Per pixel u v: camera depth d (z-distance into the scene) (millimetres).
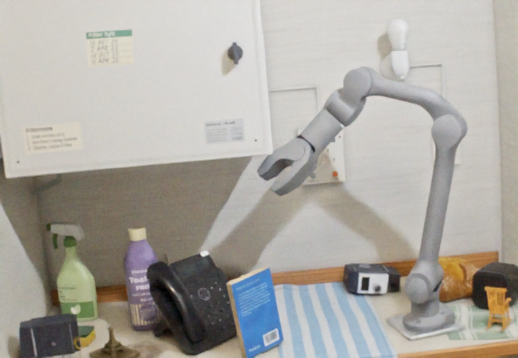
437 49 2067
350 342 1741
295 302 2035
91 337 1873
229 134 1704
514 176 2012
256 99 1692
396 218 2148
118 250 2154
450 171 1686
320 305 1996
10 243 1843
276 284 2160
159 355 1769
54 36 1661
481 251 2169
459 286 1920
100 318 2042
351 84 1728
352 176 2126
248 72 1681
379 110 2094
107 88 1683
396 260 2170
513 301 1845
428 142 2111
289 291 2111
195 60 1675
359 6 2045
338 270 2156
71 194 2125
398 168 2123
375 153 2115
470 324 1772
